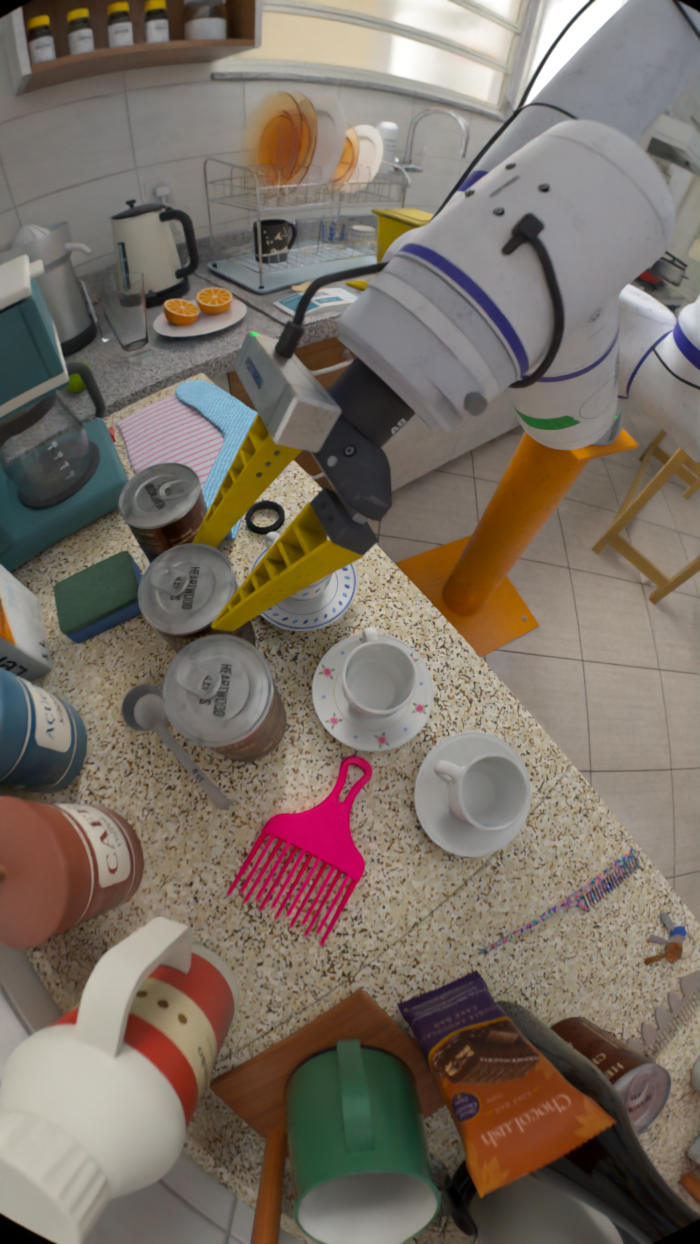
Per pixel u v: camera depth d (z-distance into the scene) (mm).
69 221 546
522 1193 113
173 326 640
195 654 262
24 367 240
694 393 426
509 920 292
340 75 543
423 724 350
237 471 284
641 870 312
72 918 180
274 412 167
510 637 1412
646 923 286
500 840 311
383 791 339
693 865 1073
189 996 184
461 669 395
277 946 272
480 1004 215
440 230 142
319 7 332
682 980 250
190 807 316
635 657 1438
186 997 181
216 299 639
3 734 213
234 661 263
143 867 285
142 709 347
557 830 330
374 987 261
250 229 835
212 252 766
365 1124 121
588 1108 98
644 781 1218
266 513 457
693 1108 166
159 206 539
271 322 669
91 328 608
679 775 1231
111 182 529
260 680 259
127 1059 103
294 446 174
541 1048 169
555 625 1466
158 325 624
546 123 165
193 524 331
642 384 504
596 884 303
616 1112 98
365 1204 102
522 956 276
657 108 127
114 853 244
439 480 1733
